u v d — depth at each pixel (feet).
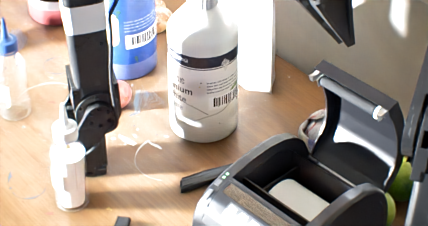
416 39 4.678
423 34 4.630
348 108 4.263
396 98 4.939
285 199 4.131
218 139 4.868
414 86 4.808
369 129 4.229
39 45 5.488
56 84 5.221
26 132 4.925
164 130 4.941
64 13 4.189
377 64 4.952
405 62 4.793
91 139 4.519
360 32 4.958
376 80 5.002
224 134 4.871
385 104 3.915
